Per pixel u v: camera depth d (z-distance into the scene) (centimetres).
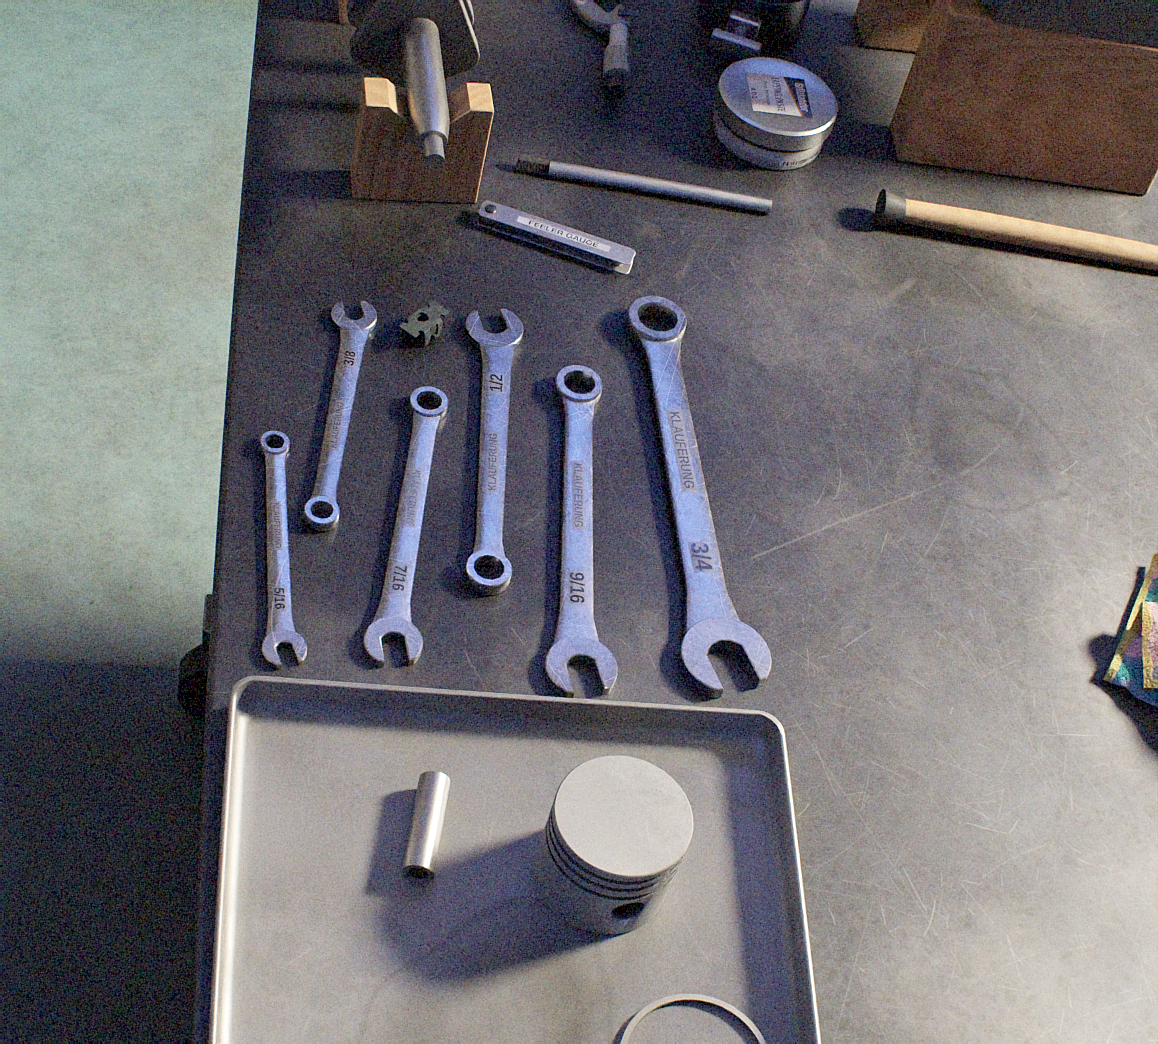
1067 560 106.4
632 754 93.2
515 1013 83.8
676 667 97.2
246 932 83.8
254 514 98.2
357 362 105.1
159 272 225.7
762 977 87.1
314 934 84.4
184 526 204.1
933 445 109.8
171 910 177.1
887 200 119.0
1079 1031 88.5
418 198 114.2
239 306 106.7
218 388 216.5
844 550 103.8
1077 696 100.6
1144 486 111.0
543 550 100.2
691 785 92.7
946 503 107.3
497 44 124.9
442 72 111.4
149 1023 169.8
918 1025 87.3
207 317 222.7
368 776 89.8
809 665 98.7
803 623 100.3
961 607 102.9
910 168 124.7
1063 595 104.7
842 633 100.4
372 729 91.4
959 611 102.7
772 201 120.1
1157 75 120.1
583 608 97.6
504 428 104.0
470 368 107.0
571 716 92.9
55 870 177.2
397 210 113.6
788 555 102.9
